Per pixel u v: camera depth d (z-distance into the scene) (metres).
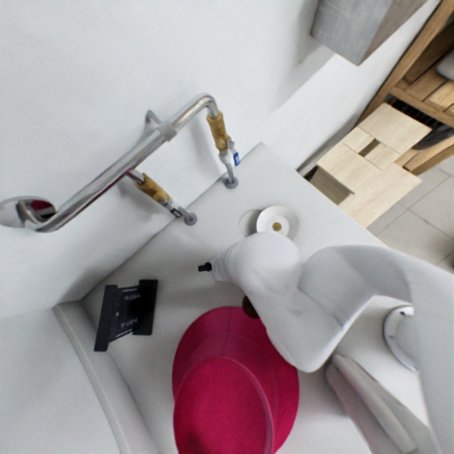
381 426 0.290
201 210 0.588
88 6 0.209
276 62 0.420
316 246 0.520
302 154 1.000
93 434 0.427
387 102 1.410
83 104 0.254
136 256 0.588
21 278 0.396
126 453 0.439
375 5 0.339
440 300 0.125
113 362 0.531
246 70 0.381
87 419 0.434
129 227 0.487
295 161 1.007
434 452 0.262
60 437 0.391
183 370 0.464
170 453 0.480
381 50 0.737
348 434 0.441
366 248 0.202
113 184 0.294
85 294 0.590
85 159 0.301
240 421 0.349
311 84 0.575
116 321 0.456
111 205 0.397
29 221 0.288
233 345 0.408
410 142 0.958
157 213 0.521
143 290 0.552
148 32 0.248
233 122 0.459
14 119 0.229
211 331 0.472
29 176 0.275
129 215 0.454
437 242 1.289
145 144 0.288
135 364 0.527
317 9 0.398
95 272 0.537
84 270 0.499
